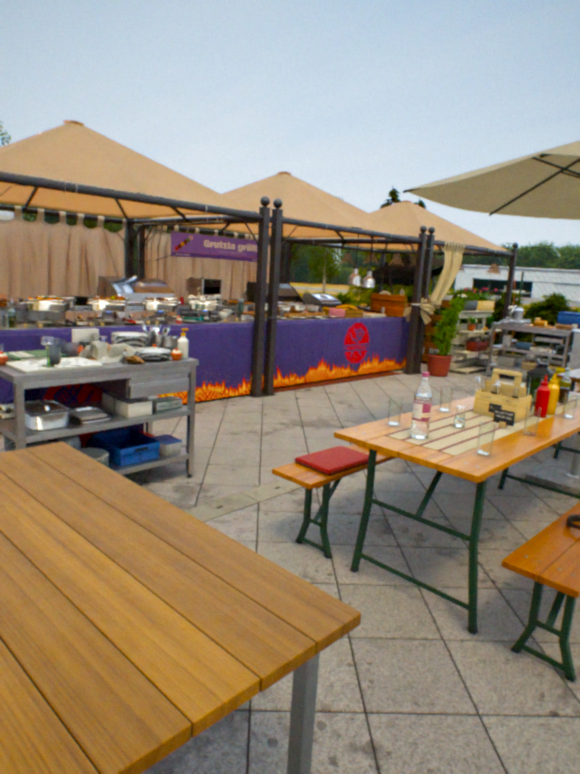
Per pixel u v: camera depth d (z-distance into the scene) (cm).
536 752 177.7
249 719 185.2
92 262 796.6
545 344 1129.3
